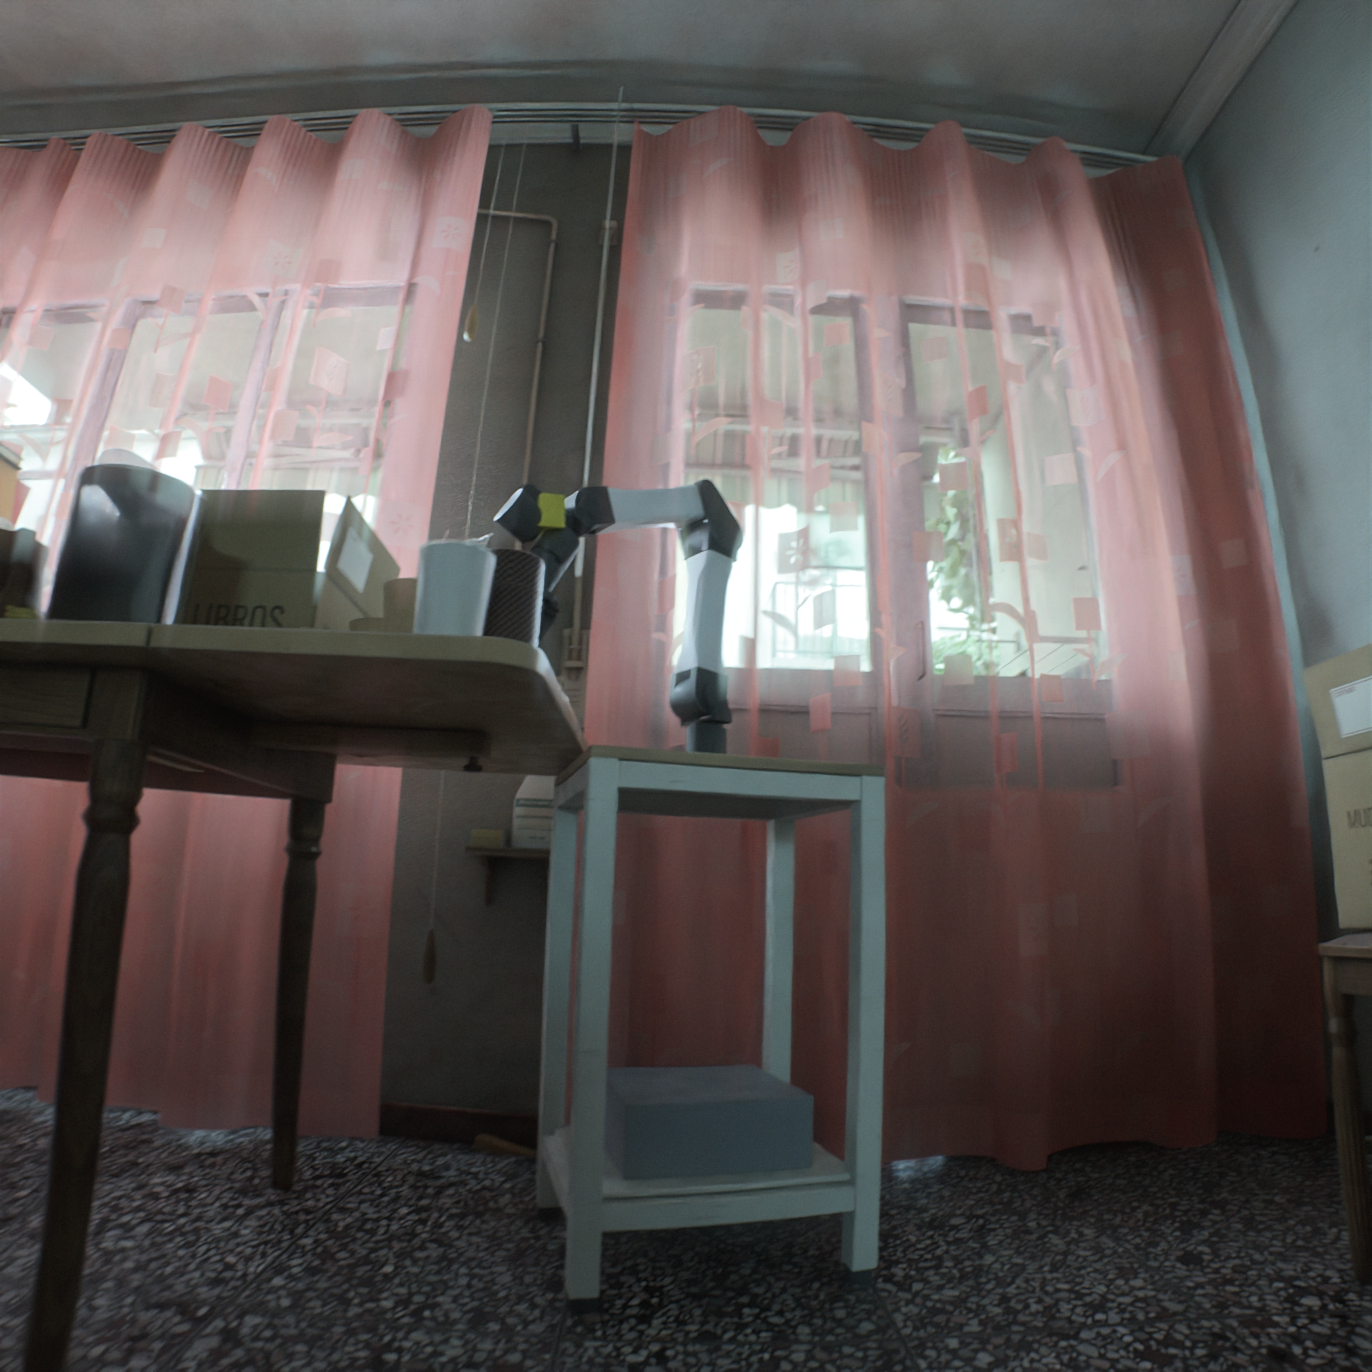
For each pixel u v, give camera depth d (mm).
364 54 2040
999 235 2072
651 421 1907
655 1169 1047
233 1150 1390
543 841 1694
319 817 1400
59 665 880
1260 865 1627
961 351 1912
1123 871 1638
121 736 850
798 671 1919
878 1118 1080
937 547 1835
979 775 1874
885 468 2050
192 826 1566
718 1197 1010
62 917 1504
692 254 1961
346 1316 866
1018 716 1902
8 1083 1453
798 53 2044
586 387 2066
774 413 1944
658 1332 887
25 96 2087
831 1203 1037
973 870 1651
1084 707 1905
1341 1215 1136
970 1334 870
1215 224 2040
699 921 1521
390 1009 1682
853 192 1989
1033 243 2032
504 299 2134
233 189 2103
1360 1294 911
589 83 2162
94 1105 768
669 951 1543
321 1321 848
